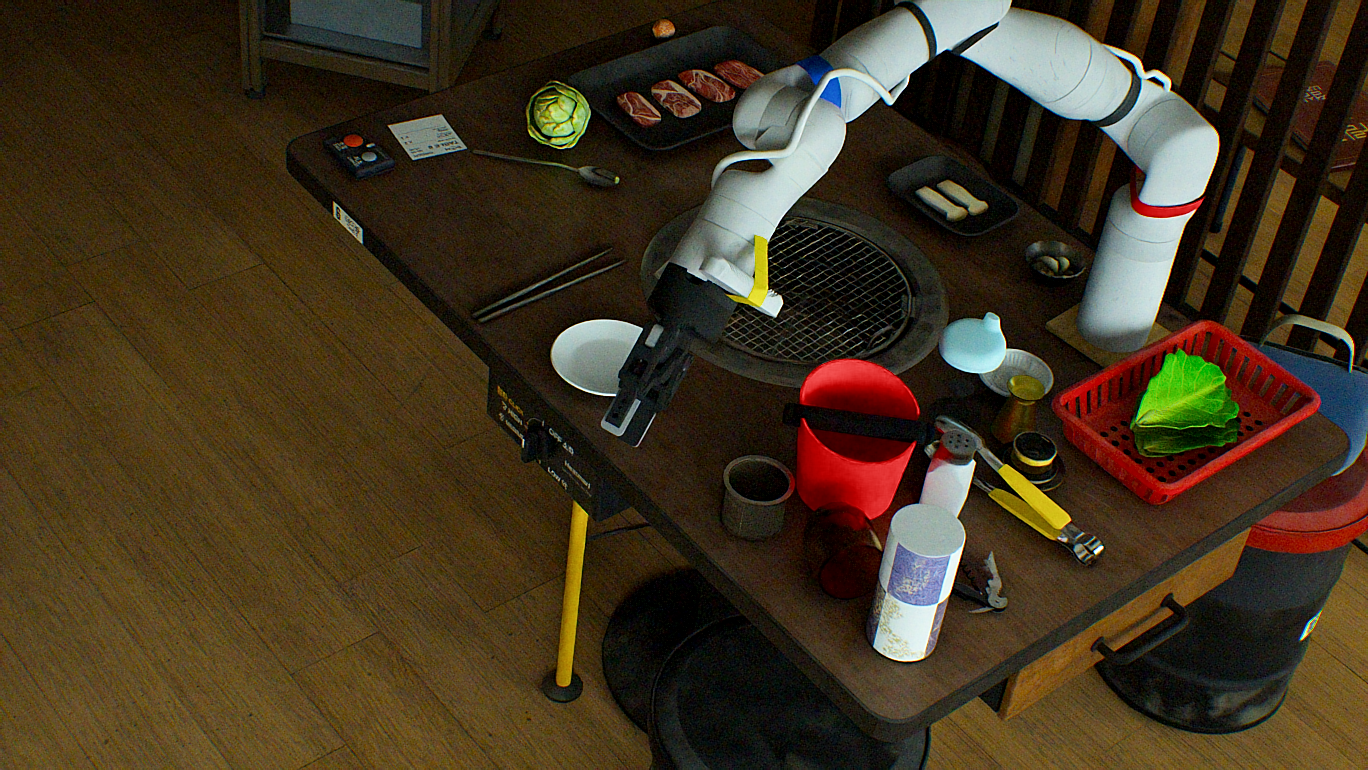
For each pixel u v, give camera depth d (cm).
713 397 237.9
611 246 258.2
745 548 219.3
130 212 370.0
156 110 395.6
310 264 364.0
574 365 238.7
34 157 379.7
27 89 396.4
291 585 304.5
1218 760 297.7
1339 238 337.9
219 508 315.2
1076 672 225.7
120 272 356.6
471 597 306.5
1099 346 251.0
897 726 203.1
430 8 395.6
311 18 395.5
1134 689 302.0
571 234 259.3
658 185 269.7
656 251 258.0
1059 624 215.6
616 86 286.2
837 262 271.0
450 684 293.1
